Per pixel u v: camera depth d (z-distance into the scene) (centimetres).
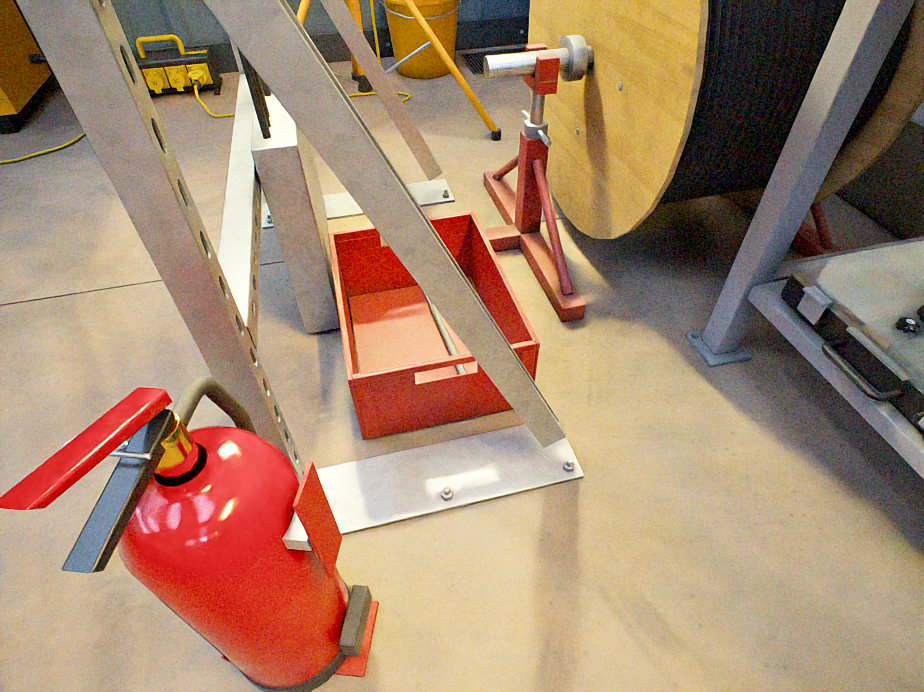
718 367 101.4
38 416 95.8
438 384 84.7
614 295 116.7
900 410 70.8
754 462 86.7
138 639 69.7
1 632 70.5
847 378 75.5
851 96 68.7
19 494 27.8
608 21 94.7
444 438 91.0
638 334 108.0
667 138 84.2
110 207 146.4
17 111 178.2
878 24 62.6
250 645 51.0
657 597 72.2
